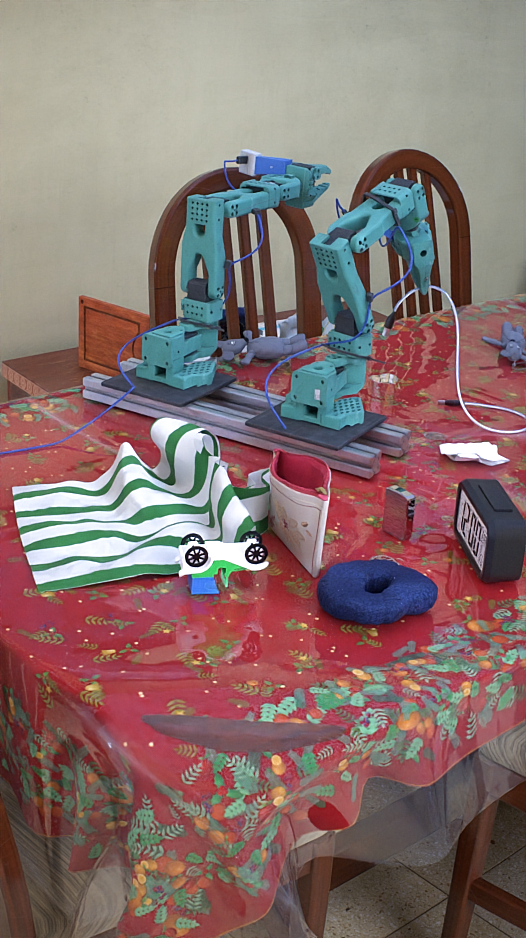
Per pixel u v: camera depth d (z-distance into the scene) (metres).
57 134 2.526
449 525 1.460
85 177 2.608
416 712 1.104
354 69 2.955
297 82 2.864
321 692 1.118
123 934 1.107
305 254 2.097
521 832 2.094
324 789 1.080
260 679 1.134
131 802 1.138
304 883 1.456
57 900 1.243
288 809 1.090
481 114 3.285
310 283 2.116
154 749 1.065
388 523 1.424
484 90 3.259
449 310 2.271
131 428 1.679
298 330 2.150
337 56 2.908
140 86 2.606
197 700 1.100
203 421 1.672
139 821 1.075
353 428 1.613
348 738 1.077
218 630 1.215
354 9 2.885
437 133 3.207
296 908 1.482
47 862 1.293
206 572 1.267
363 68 2.971
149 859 1.081
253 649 1.190
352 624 1.242
